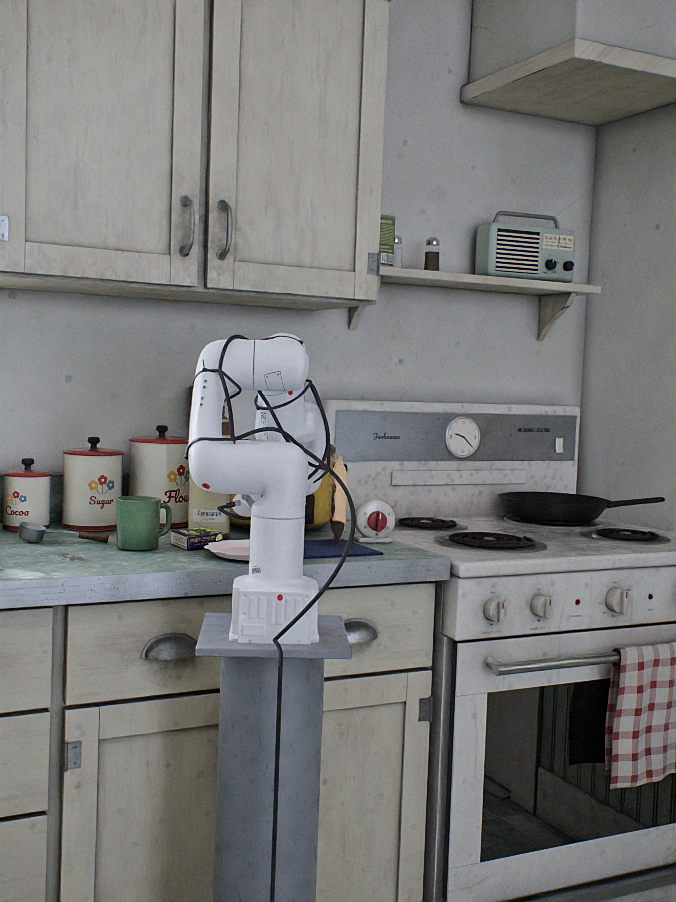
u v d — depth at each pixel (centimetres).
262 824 149.8
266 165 207.6
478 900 201.6
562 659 199.1
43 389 222.4
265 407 173.4
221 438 151.2
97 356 226.9
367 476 249.9
